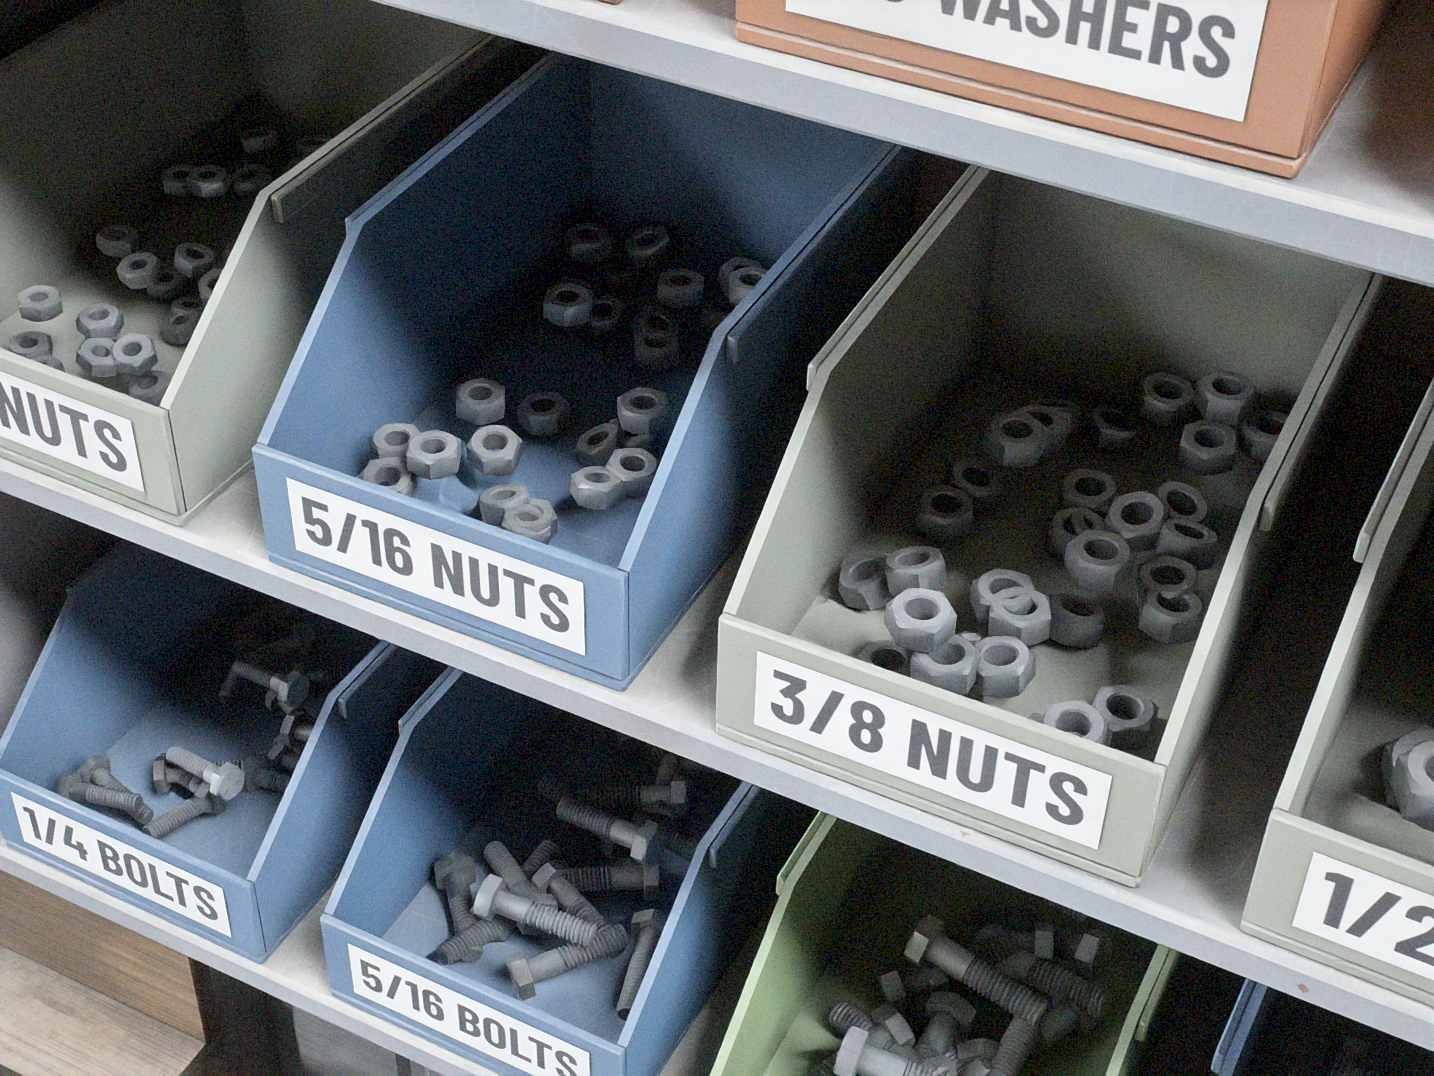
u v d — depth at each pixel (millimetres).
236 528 564
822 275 556
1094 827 469
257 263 554
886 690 474
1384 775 492
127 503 568
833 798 501
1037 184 578
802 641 480
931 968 659
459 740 689
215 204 679
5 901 1090
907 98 382
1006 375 618
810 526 518
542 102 606
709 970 663
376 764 704
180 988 1056
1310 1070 653
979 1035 660
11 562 702
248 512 569
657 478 501
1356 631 456
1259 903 459
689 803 716
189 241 663
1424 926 440
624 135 634
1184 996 678
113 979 1084
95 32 623
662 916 668
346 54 668
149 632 744
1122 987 675
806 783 502
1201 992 680
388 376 575
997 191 580
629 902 697
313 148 667
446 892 699
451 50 647
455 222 582
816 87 389
